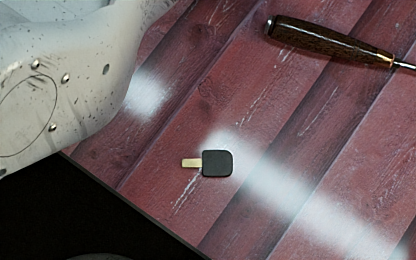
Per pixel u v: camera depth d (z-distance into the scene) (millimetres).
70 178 1511
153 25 740
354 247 677
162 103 716
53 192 1502
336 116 714
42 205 1494
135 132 708
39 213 1490
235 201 689
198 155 702
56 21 429
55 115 418
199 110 714
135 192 691
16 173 1513
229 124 711
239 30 739
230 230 681
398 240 679
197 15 743
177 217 685
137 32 476
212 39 736
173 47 733
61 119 425
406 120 713
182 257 1466
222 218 684
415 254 675
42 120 409
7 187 1505
